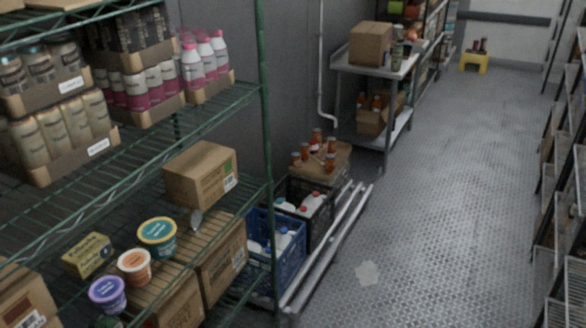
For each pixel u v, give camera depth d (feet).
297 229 7.818
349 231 9.512
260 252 7.129
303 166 9.007
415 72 12.368
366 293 8.043
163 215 6.169
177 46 3.943
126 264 3.899
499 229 9.456
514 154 12.079
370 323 7.485
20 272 3.072
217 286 5.456
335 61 10.595
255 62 7.432
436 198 10.449
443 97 15.448
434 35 14.779
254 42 7.250
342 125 12.620
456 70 17.693
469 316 7.557
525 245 9.016
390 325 7.441
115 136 3.558
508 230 9.421
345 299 7.937
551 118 11.457
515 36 17.111
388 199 10.458
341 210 9.083
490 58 17.947
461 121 13.842
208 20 6.036
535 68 17.336
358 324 7.473
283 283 7.100
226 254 5.479
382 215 9.952
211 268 5.211
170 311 4.628
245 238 5.876
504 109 14.521
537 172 11.297
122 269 3.839
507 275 8.332
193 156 5.006
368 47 9.985
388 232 9.456
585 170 6.380
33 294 3.034
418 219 9.804
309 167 8.970
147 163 3.366
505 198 10.388
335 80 10.726
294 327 7.170
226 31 6.474
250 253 6.781
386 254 8.889
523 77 16.911
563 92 15.617
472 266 8.553
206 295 5.258
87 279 5.156
